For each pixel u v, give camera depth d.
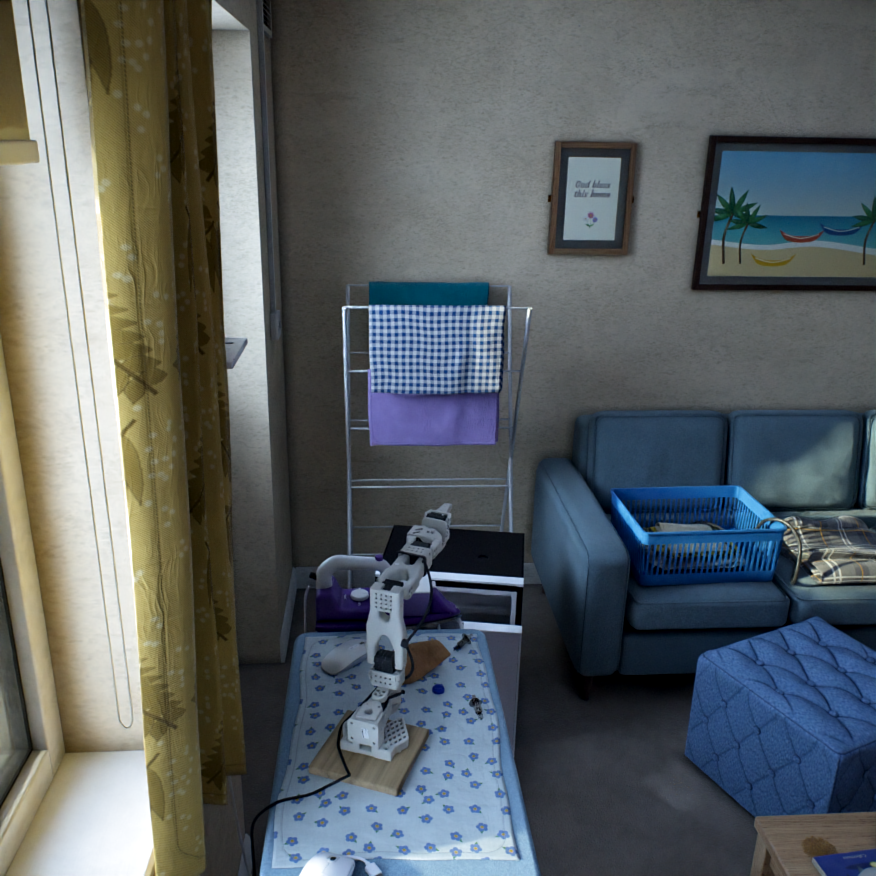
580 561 2.717
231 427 2.778
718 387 3.438
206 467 1.124
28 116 1.017
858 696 2.335
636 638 2.788
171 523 0.964
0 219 1.053
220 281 1.116
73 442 1.155
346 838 1.195
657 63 3.011
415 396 2.912
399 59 2.949
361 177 3.070
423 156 3.061
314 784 1.293
